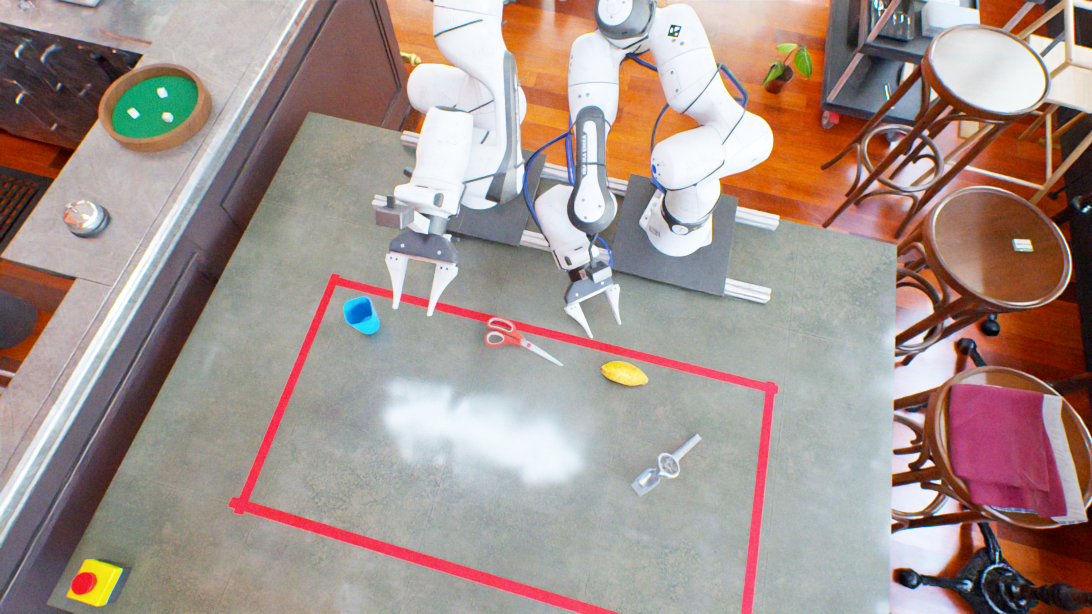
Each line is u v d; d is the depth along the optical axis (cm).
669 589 119.4
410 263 147.7
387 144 162.0
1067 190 264.5
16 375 115.2
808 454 130.6
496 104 97.5
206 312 141.5
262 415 132.0
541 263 148.3
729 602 118.7
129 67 171.9
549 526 123.8
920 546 205.5
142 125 138.9
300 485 126.2
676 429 132.3
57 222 128.9
